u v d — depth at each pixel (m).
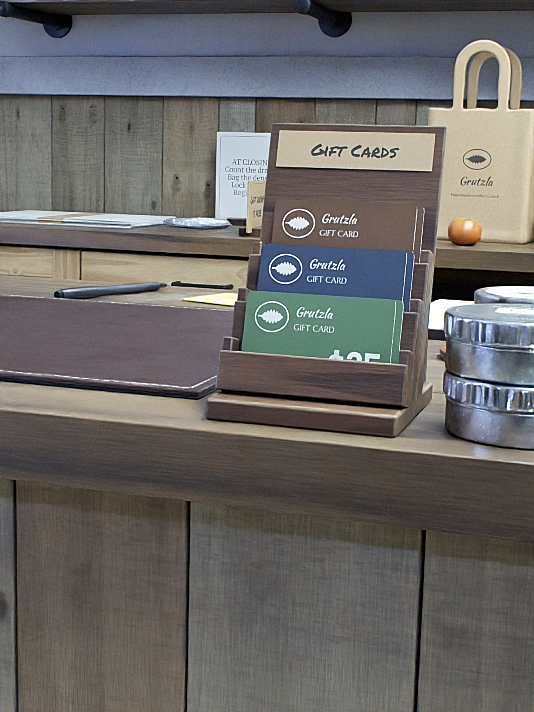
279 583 0.661
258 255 0.700
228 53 2.734
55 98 2.886
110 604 0.697
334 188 0.708
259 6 2.567
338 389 0.644
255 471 0.624
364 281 0.678
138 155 2.842
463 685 0.638
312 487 0.616
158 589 0.686
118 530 0.688
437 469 0.594
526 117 2.320
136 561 0.688
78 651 0.709
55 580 0.706
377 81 2.620
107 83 2.816
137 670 0.698
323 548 0.650
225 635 0.676
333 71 2.647
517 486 0.583
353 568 0.646
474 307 0.653
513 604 0.623
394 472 0.601
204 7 2.612
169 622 0.687
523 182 2.340
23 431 0.664
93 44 2.833
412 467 0.598
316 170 0.713
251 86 2.710
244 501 0.629
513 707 0.631
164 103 2.802
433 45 2.590
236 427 0.637
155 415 0.661
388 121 2.646
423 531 0.638
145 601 0.690
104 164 2.876
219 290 1.264
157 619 0.689
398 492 0.602
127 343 0.871
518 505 0.584
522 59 2.519
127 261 2.411
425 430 0.642
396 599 0.641
